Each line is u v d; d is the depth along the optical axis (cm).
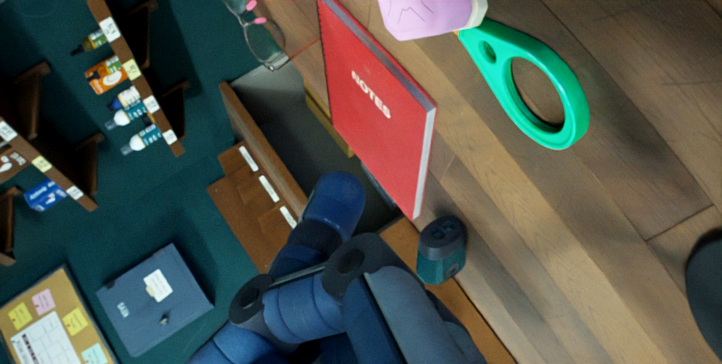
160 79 159.4
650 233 29.0
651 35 21.8
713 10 18.4
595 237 34.2
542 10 27.0
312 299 13.4
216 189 210.5
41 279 194.4
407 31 30.7
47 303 192.2
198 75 170.0
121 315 187.4
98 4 97.8
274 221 200.8
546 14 26.9
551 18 26.7
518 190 39.8
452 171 48.0
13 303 191.2
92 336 189.8
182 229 206.2
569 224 36.2
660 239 28.5
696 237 25.8
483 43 32.0
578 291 39.9
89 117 152.0
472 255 54.9
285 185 174.0
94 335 190.0
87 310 192.1
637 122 25.5
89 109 149.1
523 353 57.6
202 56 163.3
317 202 18.5
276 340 14.6
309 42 61.0
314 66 64.4
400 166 54.7
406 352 10.1
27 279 195.9
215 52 165.7
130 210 207.3
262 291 14.7
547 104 31.2
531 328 51.9
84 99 144.3
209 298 198.6
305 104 224.1
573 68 27.5
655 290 31.3
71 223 191.9
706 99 21.0
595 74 26.3
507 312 55.2
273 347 14.7
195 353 14.7
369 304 11.6
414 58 42.2
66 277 196.0
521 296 49.8
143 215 207.0
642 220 29.1
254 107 204.5
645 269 31.2
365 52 46.3
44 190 144.7
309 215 18.3
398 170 55.9
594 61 25.8
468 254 55.7
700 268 25.2
